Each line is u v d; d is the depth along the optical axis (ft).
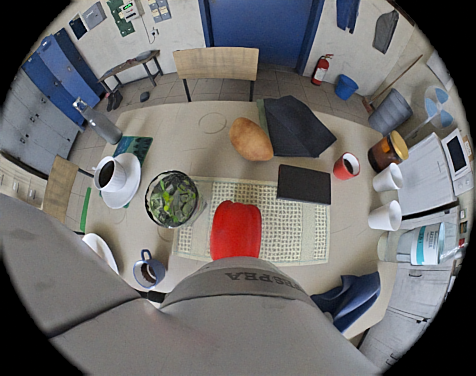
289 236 0.851
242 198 0.937
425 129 1.624
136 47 3.509
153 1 1.575
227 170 1.007
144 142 1.118
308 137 1.009
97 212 0.943
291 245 0.832
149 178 1.015
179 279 0.794
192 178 0.991
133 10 1.548
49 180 1.021
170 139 1.111
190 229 0.888
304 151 0.996
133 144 1.122
